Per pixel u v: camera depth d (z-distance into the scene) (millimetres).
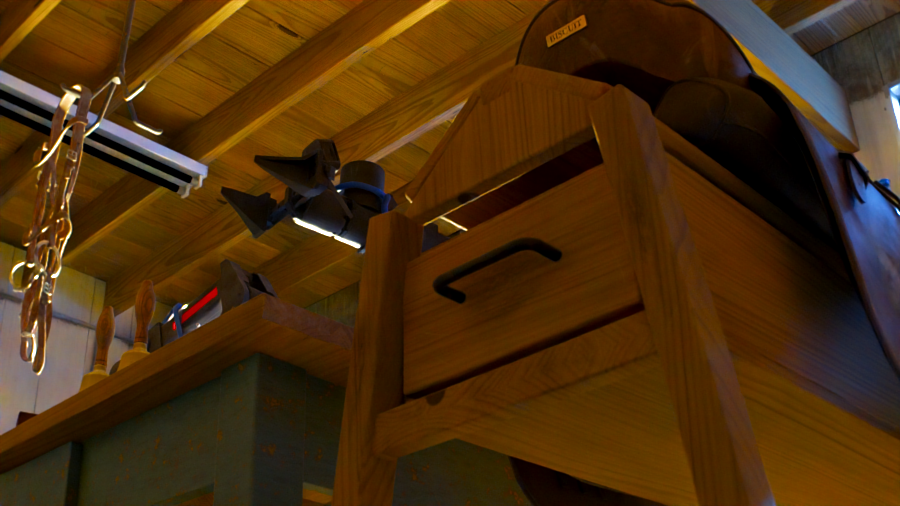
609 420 968
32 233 2220
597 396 918
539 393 820
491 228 939
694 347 726
